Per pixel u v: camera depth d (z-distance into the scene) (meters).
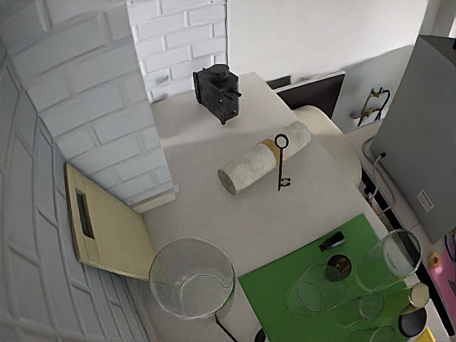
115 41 0.325
